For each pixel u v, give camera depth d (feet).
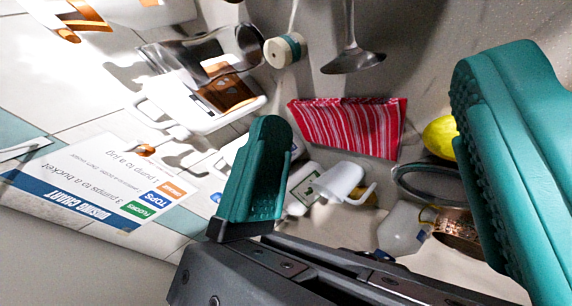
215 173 1.421
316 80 0.935
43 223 1.145
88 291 0.985
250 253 0.182
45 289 0.866
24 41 1.024
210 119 1.186
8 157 1.044
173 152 1.522
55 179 1.164
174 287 0.168
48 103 1.106
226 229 0.207
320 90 0.977
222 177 1.460
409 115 0.753
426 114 0.701
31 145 1.067
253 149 0.251
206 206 1.750
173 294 0.164
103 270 1.147
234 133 1.798
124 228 1.406
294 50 0.761
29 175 1.101
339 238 1.751
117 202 1.358
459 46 0.486
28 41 1.032
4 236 0.939
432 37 0.506
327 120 1.113
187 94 1.098
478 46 0.463
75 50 1.136
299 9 0.686
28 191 1.108
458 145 0.167
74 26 0.827
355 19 0.593
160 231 1.554
